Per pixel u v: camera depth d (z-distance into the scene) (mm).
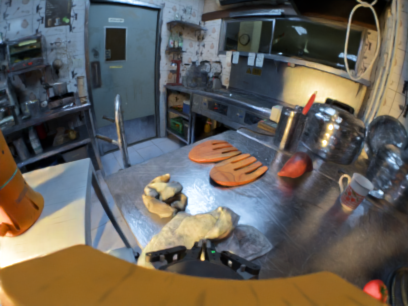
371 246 203
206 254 170
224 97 1445
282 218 306
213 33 1981
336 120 495
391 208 296
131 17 1370
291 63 1168
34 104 724
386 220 258
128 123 2096
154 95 2205
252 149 581
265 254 233
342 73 861
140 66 1824
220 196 358
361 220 278
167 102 2287
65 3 735
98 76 1487
